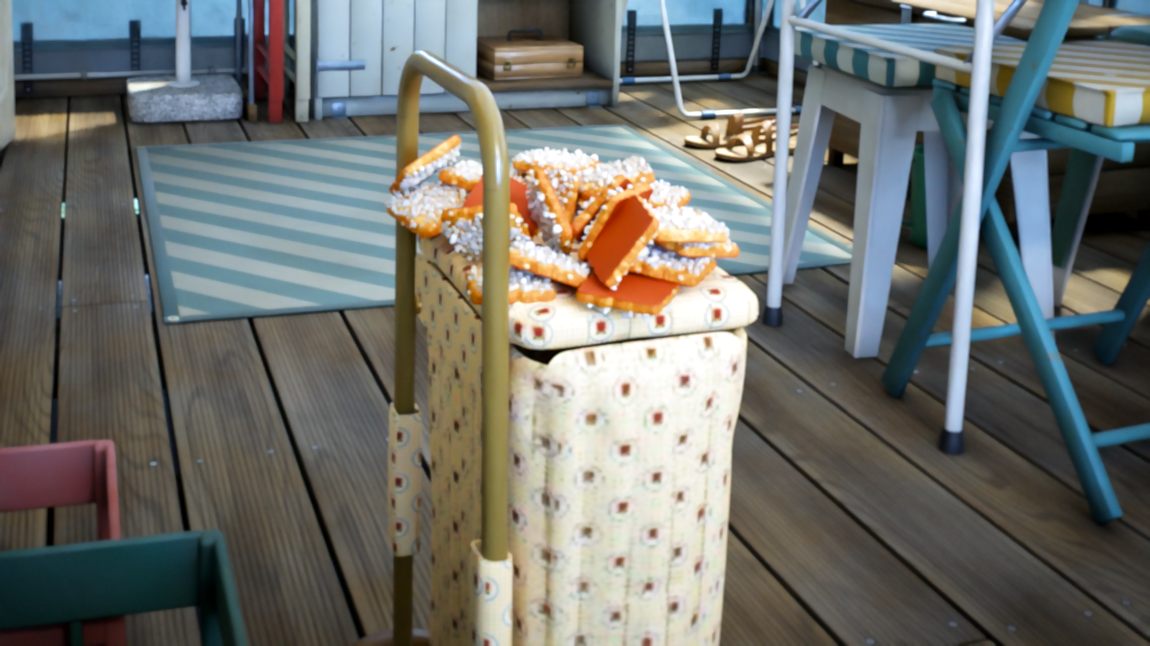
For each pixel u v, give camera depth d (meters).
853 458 1.666
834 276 2.397
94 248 2.439
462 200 0.918
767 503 1.546
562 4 4.179
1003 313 2.199
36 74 3.706
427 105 3.716
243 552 1.410
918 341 1.792
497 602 0.782
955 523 1.501
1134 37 2.114
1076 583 1.373
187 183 2.897
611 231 0.818
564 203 0.910
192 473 1.585
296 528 1.465
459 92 0.809
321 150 3.235
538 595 0.806
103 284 2.246
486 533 0.783
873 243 1.997
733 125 3.442
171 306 2.140
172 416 1.743
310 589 1.343
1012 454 1.677
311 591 1.340
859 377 1.925
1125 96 1.512
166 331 2.042
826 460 1.660
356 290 2.245
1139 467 1.639
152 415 1.741
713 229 0.810
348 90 3.592
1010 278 1.638
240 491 1.545
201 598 0.819
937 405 1.828
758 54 4.450
